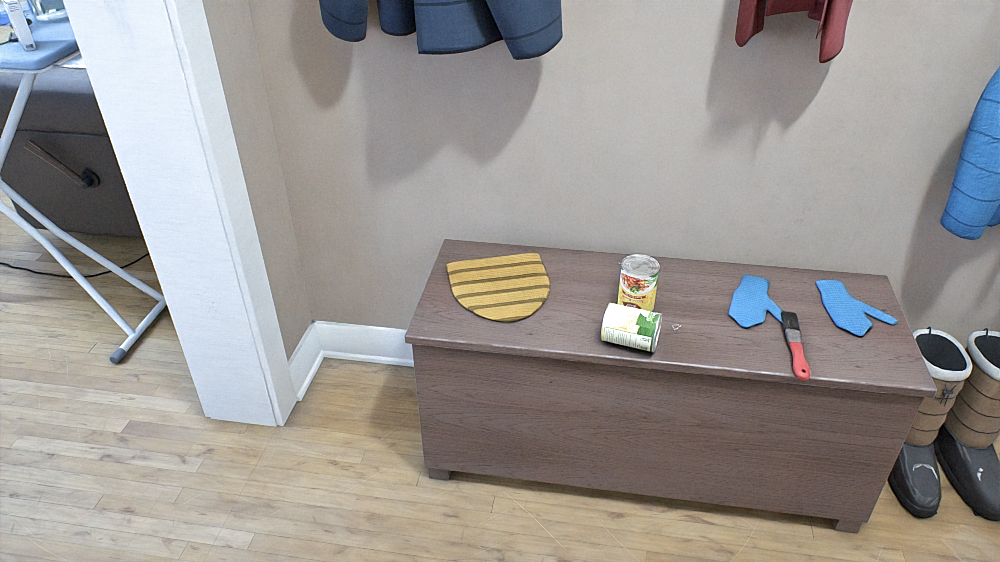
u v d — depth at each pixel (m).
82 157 2.325
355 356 2.103
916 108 1.477
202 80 1.397
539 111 1.611
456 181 1.747
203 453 1.837
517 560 1.590
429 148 1.708
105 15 1.319
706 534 1.638
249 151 1.639
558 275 1.648
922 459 1.693
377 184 1.787
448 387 1.567
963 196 1.415
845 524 1.624
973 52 1.400
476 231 1.819
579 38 1.506
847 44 1.429
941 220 1.491
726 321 1.513
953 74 1.429
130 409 1.961
